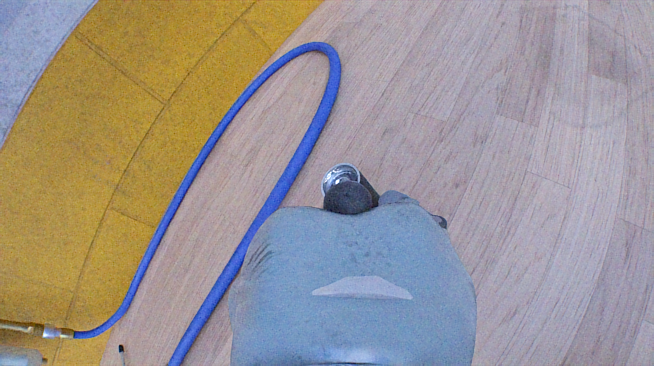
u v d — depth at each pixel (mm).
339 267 56
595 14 173
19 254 227
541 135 173
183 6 313
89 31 228
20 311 233
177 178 423
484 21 253
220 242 304
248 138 369
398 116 255
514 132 187
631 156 122
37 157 228
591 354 94
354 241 63
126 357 317
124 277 386
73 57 226
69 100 243
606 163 133
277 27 451
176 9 307
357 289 50
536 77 192
